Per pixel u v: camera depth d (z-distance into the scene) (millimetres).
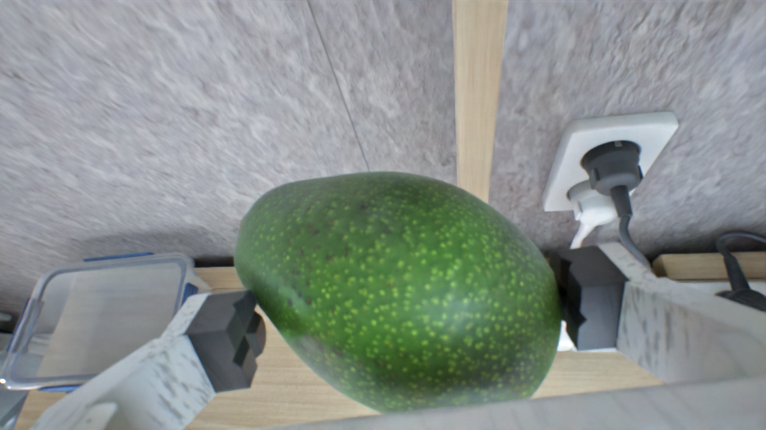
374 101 278
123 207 429
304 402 427
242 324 96
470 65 162
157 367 79
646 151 298
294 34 233
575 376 396
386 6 215
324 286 77
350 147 324
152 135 320
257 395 438
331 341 77
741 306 69
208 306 93
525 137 306
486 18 143
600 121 281
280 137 316
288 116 294
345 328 75
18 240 520
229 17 225
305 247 82
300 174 361
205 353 87
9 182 392
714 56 236
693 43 229
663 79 252
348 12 219
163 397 81
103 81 270
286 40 237
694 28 220
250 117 297
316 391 430
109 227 475
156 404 80
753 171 333
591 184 301
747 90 257
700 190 361
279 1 215
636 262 85
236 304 93
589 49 235
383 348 72
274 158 341
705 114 277
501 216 88
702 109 273
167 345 82
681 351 74
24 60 257
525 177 353
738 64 240
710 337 69
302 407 425
